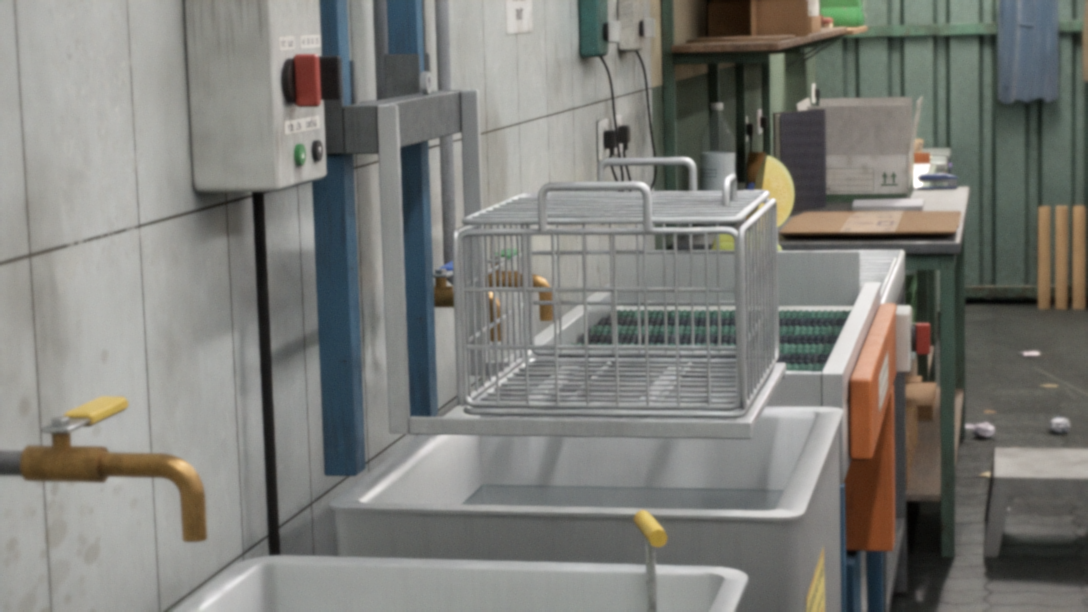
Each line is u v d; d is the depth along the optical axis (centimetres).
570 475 296.9
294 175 232.7
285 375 260.2
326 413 253.1
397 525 240.4
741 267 241.2
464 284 252.0
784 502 237.3
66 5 199.5
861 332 350.7
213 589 212.0
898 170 641.0
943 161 898.1
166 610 223.3
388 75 280.2
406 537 240.4
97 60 206.3
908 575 530.3
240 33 226.4
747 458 291.4
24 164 190.9
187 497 172.6
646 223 242.2
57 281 197.6
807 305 396.1
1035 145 978.1
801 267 395.4
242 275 245.5
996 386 781.4
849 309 403.5
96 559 206.1
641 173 516.1
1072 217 977.2
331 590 221.4
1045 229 963.5
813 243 541.3
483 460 299.2
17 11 189.6
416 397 286.3
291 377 262.4
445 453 279.9
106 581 208.4
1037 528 573.1
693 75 603.7
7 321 187.7
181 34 227.3
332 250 250.2
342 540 242.2
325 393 252.8
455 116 281.3
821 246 540.7
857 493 380.1
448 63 321.8
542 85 405.3
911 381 680.9
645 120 521.8
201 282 233.0
